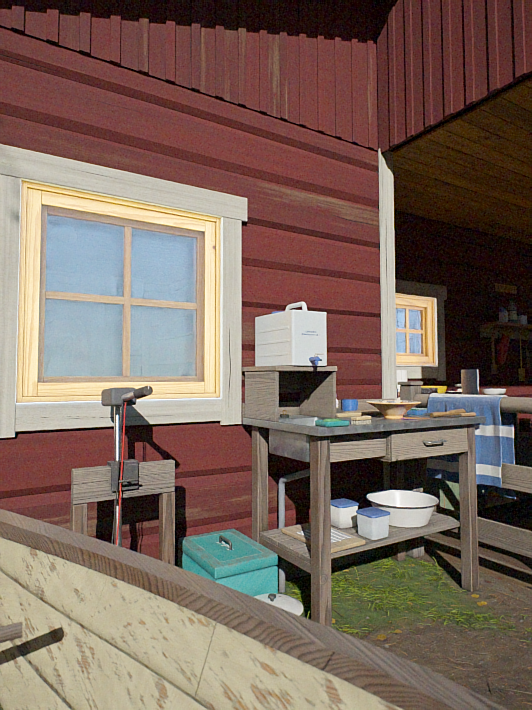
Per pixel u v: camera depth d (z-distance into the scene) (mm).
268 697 646
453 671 1761
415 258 4260
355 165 2994
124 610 802
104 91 2198
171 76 2354
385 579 2572
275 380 2193
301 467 2670
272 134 2661
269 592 1980
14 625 682
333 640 624
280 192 2661
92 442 2083
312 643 618
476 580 2427
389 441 2173
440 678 564
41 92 2044
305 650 623
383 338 2993
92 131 2159
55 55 2080
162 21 2356
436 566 2750
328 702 607
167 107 2361
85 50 2145
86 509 1763
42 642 851
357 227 2949
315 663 616
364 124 3036
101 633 813
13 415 1914
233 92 2547
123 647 787
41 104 2041
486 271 4794
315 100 2837
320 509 1940
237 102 2557
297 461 2642
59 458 2011
